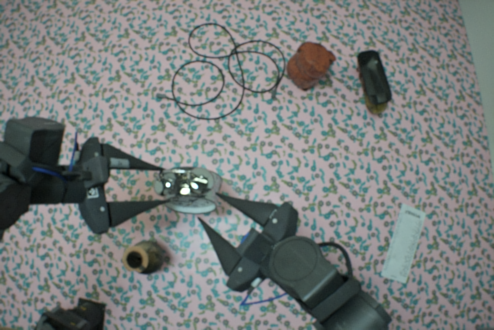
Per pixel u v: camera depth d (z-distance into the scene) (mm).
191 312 731
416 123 831
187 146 810
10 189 294
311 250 324
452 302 734
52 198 380
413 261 757
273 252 341
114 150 482
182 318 728
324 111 833
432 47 883
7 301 722
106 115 826
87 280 741
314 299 300
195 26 882
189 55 862
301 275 312
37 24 890
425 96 848
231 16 889
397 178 799
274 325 727
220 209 780
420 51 879
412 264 756
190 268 752
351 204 785
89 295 733
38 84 846
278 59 861
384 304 736
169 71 852
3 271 738
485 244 765
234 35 876
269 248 367
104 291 736
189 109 830
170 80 846
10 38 880
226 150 809
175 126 820
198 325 725
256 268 419
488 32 800
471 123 835
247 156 807
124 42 871
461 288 742
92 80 847
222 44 869
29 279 736
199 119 825
